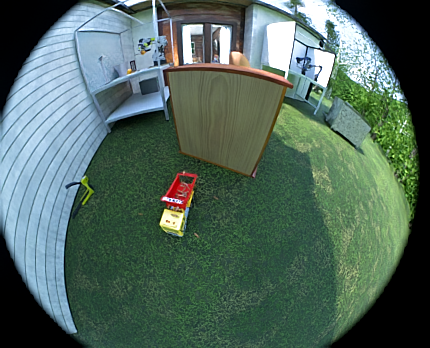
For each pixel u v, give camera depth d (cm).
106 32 50.1
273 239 64.1
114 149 118.5
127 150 115.8
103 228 64.9
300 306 28.6
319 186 86.2
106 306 26.7
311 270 44.5
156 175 95.4
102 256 51.7
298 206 76.5
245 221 73.0
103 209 74.3
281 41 100.0
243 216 75.2
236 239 66.2
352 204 67.8
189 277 52.2
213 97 58.2
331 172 96.6
